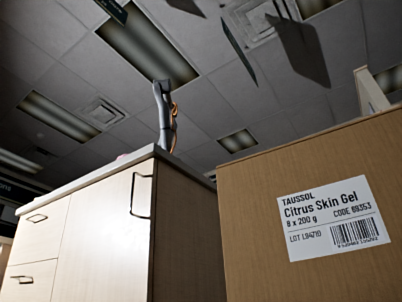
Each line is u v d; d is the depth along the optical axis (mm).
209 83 3116
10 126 3577
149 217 669
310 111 3643
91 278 690
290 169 304
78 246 795
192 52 2735
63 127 3670
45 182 5154
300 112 3654
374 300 200
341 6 2310
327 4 2292
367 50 2751
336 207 256
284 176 304
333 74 3058
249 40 2646
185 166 875
